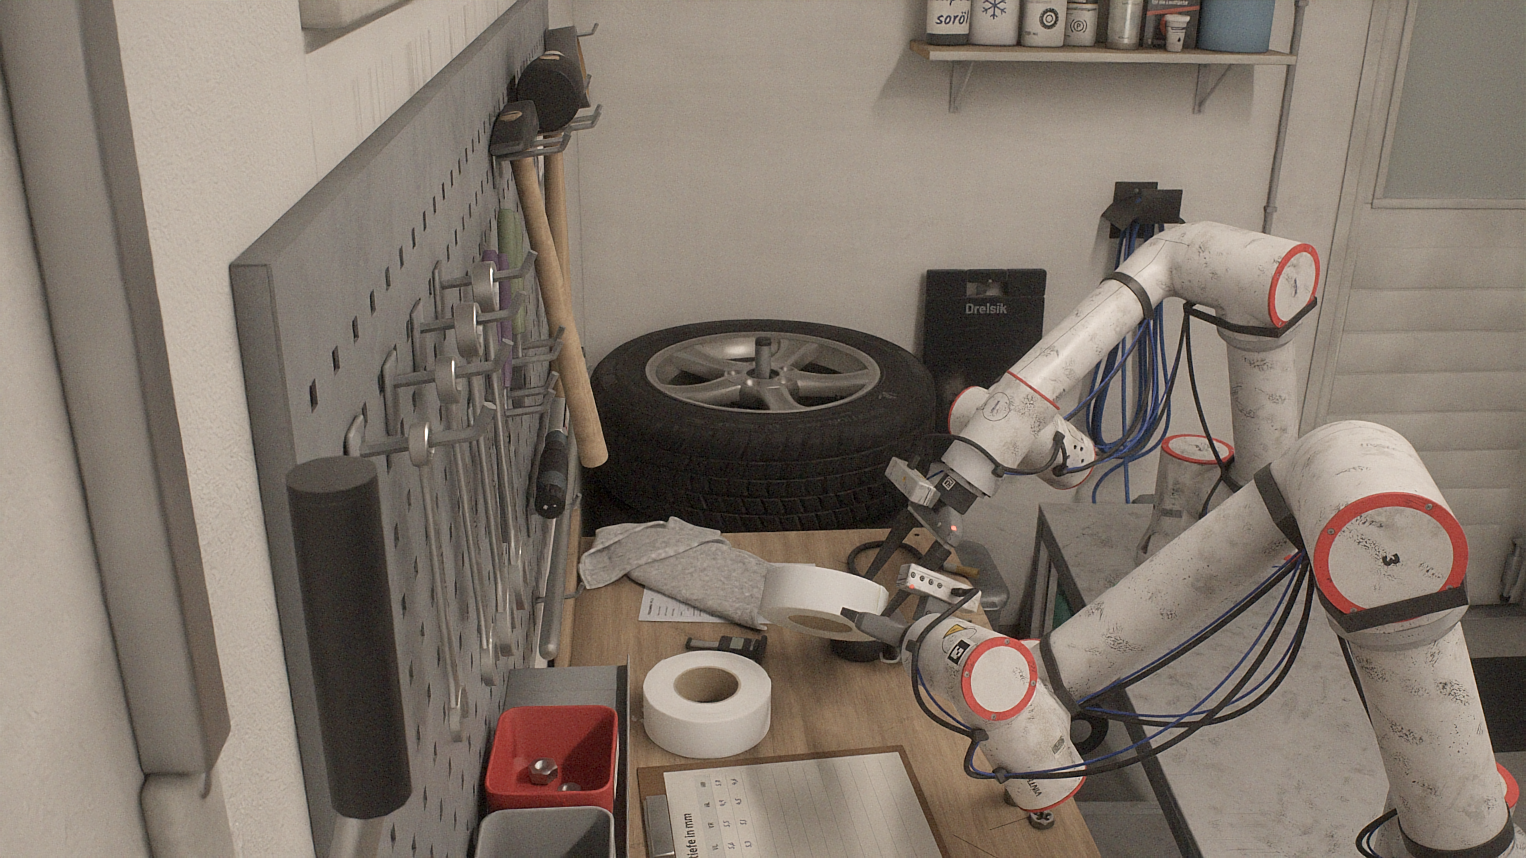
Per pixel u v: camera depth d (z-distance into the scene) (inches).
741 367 103.35
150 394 11.63
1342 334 129.05
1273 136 113.43
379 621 12.72
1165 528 82.51
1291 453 47.04
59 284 11.05
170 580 12.19
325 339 18.98
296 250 17.46
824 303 115.54
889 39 107.37
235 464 16.40
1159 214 108.86
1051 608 95.03
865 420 92.35
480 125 37.96
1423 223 125.38
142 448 11.67
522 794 33.75
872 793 58.28
